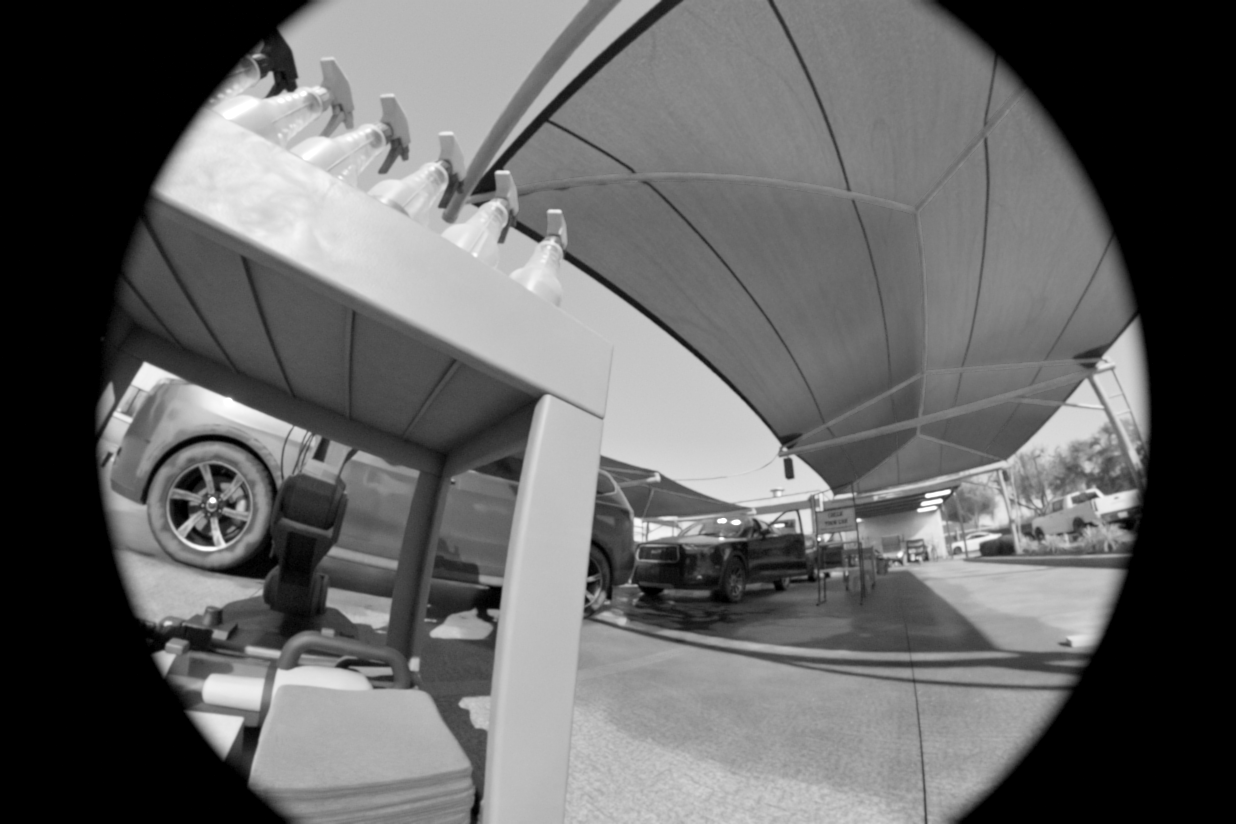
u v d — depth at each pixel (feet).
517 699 0.588
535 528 0.783
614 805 1.340
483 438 1.782
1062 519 19.650
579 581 0.829
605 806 1.325
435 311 0.718
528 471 0.832
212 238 0.342
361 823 0.337
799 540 15.750
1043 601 3.955
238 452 3.651
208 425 3.276
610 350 1.187
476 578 6.802
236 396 1.296
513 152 5.560
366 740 0.569
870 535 58.927
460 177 1.256
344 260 0.552
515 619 0.665
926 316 10.408
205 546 2.862
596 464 0.994
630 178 6.592
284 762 0.344
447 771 0.569
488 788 0.461
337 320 0.914
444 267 0.758
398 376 1.285
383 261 0.628
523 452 10.996
